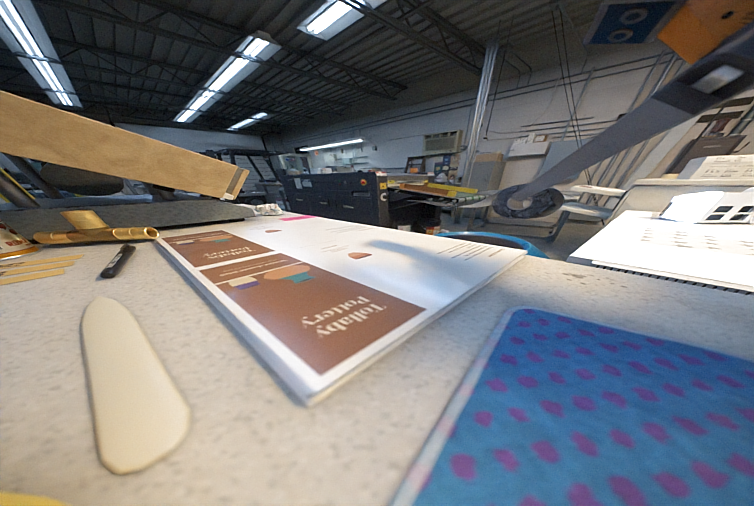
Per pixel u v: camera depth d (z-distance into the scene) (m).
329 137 5.912
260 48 2.407
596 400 0.098
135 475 0.076
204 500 0.070
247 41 2.317
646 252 0.634
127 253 0.288
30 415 0.096
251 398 0.103
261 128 6.917
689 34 0.142
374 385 0.108
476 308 0.171
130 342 0.136
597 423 0.088
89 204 0.387
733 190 1.152
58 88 3.419
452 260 0.246
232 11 2.172
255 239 0.343
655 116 0.129
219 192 0.429
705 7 0.131
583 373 0.111
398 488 0.072
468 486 0.071
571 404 0.096
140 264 0.270
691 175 1.237
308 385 0.099
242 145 6.736
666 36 0.152
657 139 2.545
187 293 0.199
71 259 0.288
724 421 0.089
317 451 0.082
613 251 0.645
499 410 0.094
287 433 0.088
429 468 0.075
